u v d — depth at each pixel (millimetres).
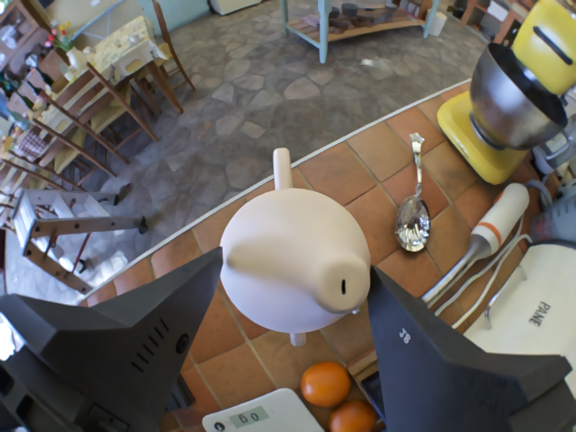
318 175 366
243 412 241
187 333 69
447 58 1749
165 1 1852
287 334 294
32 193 743
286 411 239
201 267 75
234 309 311
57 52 1378
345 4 1707
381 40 1856
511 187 287
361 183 356
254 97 1648
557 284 166
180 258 341
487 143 319
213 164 1474
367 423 212
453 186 341
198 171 1466
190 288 69
